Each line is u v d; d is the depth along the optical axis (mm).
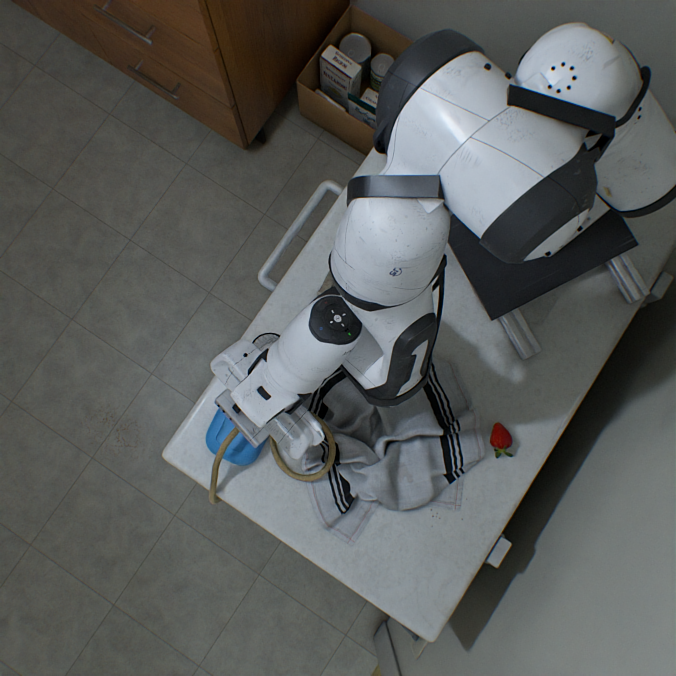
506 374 1133
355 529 1094
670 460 950
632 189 759
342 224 619
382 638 1773
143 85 2004
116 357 1990
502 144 515
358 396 1114
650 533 880
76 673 1862
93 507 1927
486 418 1122
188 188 2066
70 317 2007
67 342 1996
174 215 2054
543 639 974
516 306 1113
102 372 1984
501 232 532
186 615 1885
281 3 1617
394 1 1895
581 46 538
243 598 1892
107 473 1941
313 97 1927
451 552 1091
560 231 527
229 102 1690
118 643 1874
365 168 1185
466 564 1088
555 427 1120
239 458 1071
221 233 2046
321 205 2059
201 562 1906
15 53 2130
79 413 1966
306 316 805
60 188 2066
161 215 2054
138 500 1930
